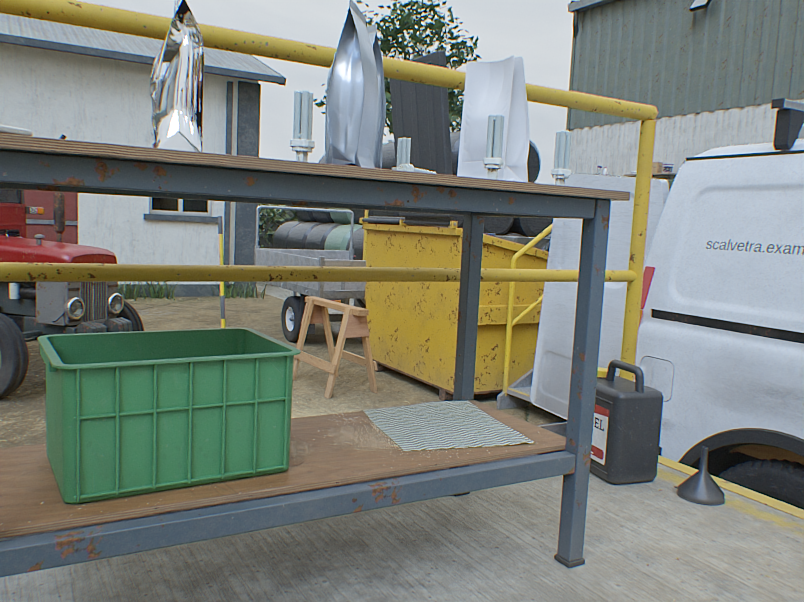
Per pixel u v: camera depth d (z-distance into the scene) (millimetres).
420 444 1452
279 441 1244
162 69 1074
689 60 8895
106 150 931
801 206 2199
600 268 1442
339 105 1159
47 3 1356
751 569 1535
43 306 5033
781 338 2171
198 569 1419
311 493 1199
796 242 2183
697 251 2478
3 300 5306
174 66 1090
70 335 1294
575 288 3080
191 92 1100
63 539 991
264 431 1227
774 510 1879
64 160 933
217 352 1445
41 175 922
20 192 5934
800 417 2093
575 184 3063
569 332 3115
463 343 1829
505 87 1437
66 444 1064
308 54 1629
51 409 1195
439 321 5373
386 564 1478
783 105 2250
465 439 1499
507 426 1616
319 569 1443
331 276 1731
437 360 5428
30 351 6473
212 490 1161
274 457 1243
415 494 1283
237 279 1618
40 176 921
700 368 2390
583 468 1487
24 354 4738
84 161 945
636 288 2273
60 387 1071
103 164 957
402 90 5292
